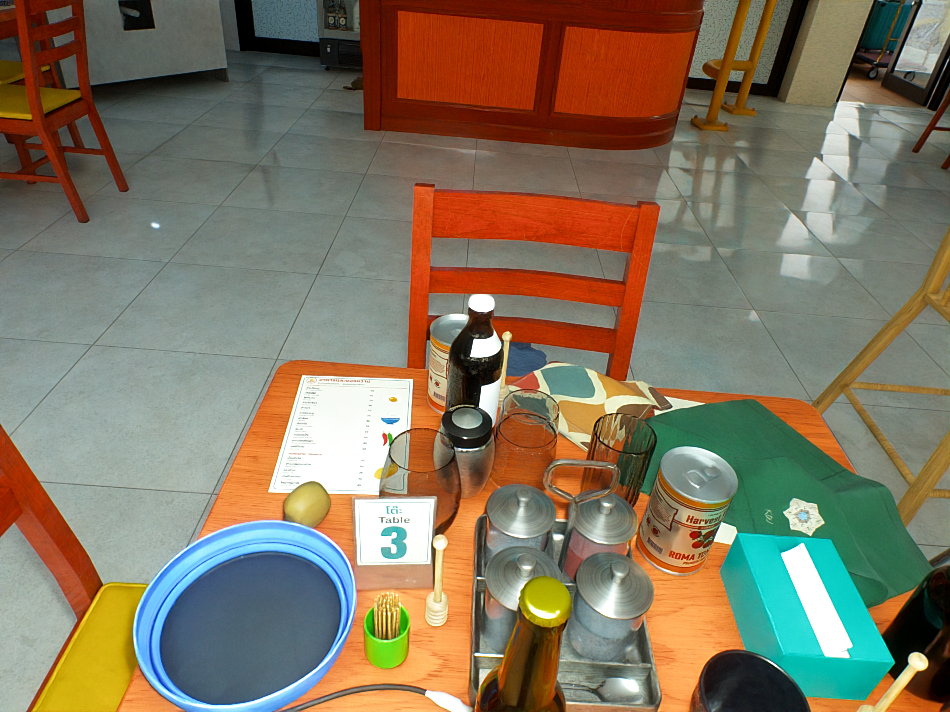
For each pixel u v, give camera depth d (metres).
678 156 4.375
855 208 3.815
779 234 3.396
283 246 2.830
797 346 2.492
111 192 3.151
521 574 0.542
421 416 0.829
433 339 0.788
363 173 3.638
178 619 0.574
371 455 0.762
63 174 2.736
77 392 1.944
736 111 5.455
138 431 1.831
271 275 2.614
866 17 5.773
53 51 2.601
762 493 0.746
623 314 1.158
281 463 0.740
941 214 3.850
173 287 2.479
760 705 0.522
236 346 2.200
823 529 0.704
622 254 3.041
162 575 0.580
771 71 6.063
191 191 3.239
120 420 1.861
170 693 0.492
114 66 4.332
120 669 0.835
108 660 0.842
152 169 3.435
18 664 1.276
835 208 3.788
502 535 0.679
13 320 2.219
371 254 2.836
